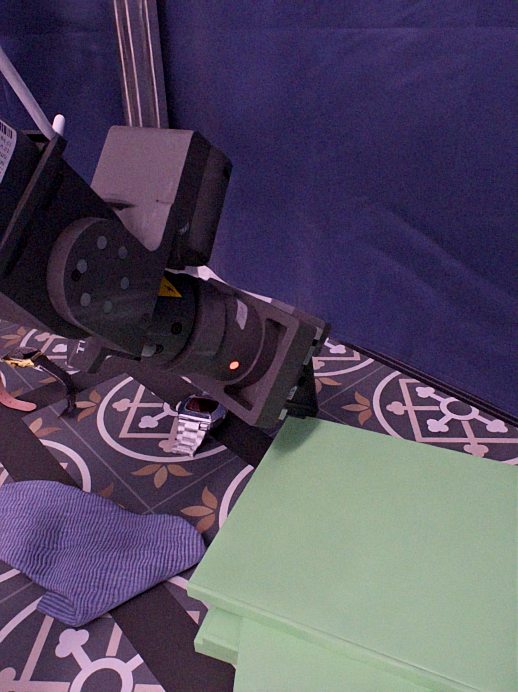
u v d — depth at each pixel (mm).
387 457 398
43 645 323
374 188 514
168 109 721
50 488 427
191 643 322
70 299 219
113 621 335
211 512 407
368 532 342
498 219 445
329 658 285
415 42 440
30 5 601
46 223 213
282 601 303
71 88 666
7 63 174
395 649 279
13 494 423
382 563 322
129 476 441
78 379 561
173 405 520
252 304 368
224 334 332
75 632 330
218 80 623
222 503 414
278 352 343
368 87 477
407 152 481
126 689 301
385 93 471
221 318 327
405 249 521
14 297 207
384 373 556
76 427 496
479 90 420
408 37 442
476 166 442
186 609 341
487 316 482
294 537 340
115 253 237
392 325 566
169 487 429
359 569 319
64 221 220
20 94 183
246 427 489
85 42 659
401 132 477
